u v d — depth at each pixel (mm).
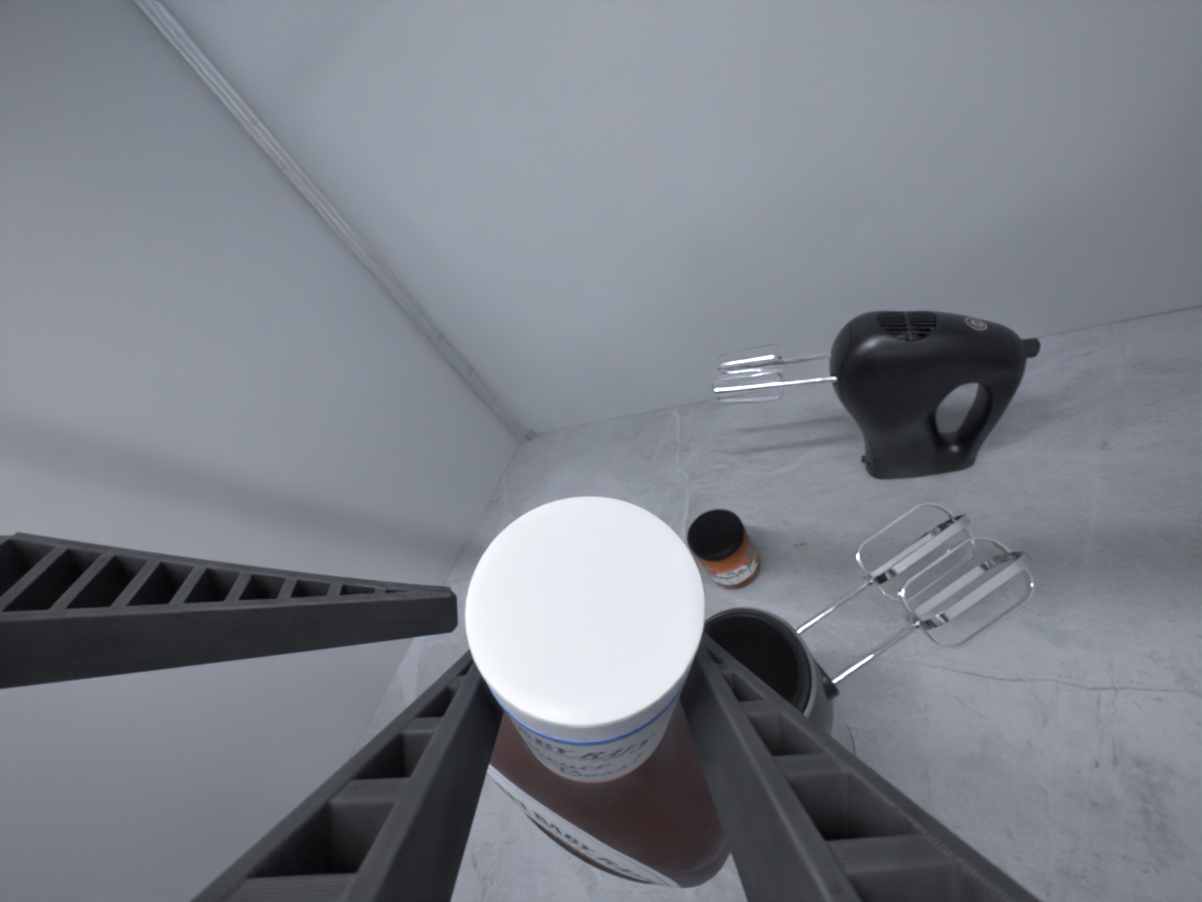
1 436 413
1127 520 385
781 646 282
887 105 430
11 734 396
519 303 740
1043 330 542
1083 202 441
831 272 563
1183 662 314
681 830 121
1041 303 521
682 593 73
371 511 706
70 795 419
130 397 491
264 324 611
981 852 302
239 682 541
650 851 119
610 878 394
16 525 414
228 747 524
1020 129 415
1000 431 494
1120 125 393
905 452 472
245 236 604
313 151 635
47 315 446
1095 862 276
